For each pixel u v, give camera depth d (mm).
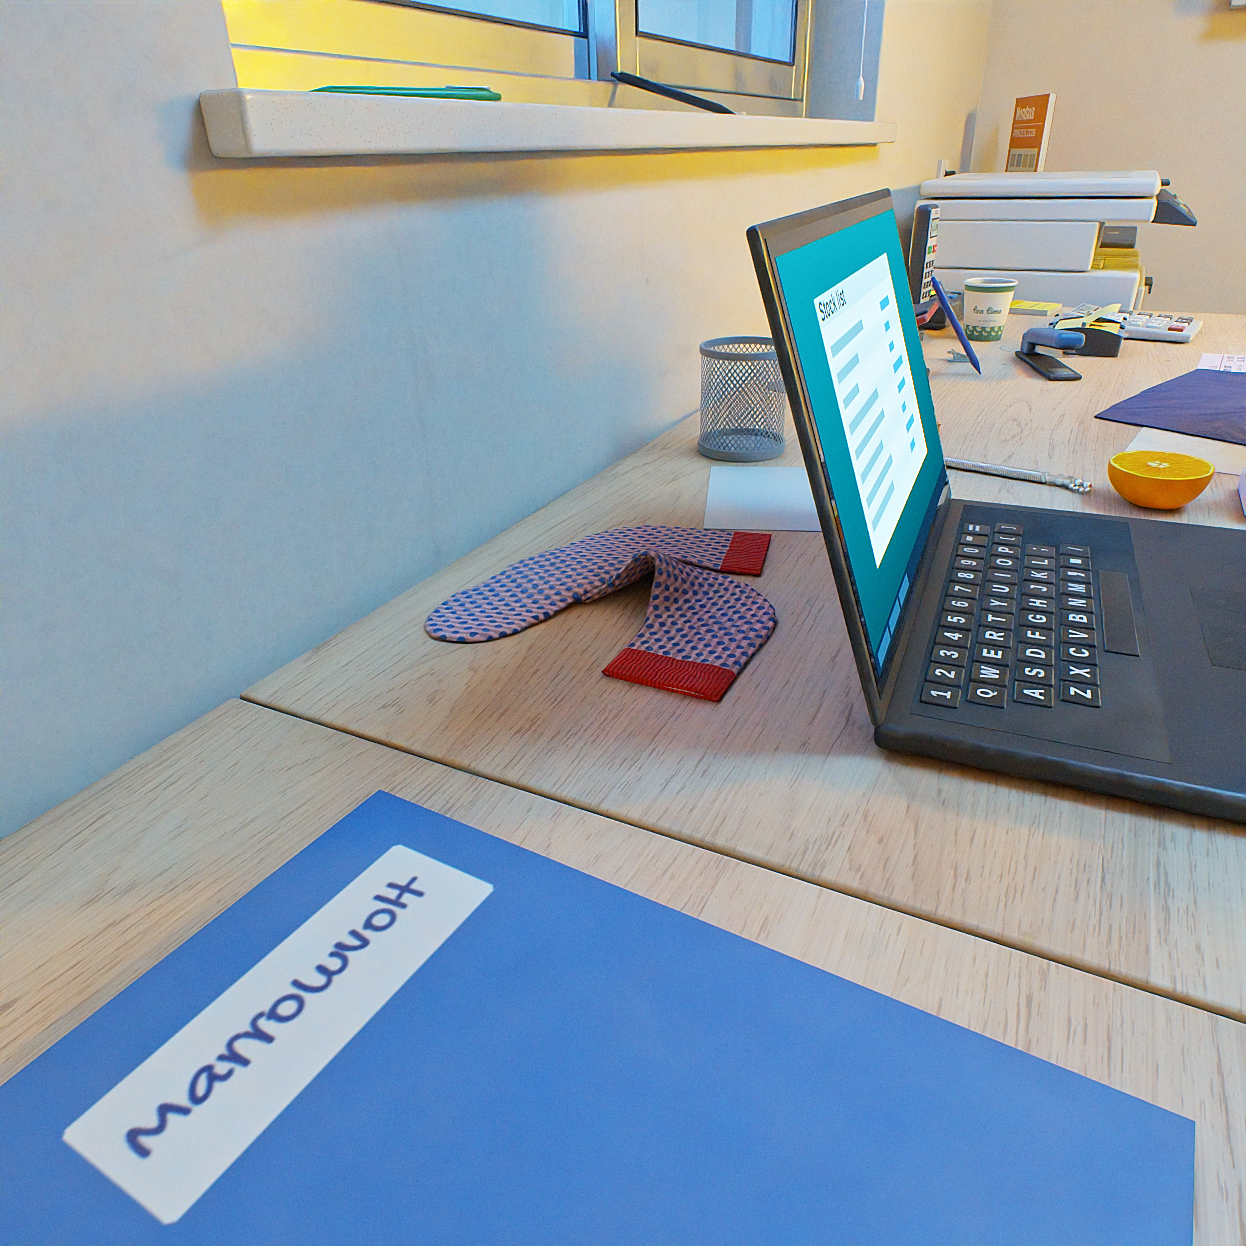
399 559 606
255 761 428
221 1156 252
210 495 463
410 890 342
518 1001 296
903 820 379
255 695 481
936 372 1117
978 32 2087
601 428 825
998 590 530
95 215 385
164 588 450
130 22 382
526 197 655
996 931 325
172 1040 286
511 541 664
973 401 987
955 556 580
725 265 1011
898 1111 259
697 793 398
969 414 941
